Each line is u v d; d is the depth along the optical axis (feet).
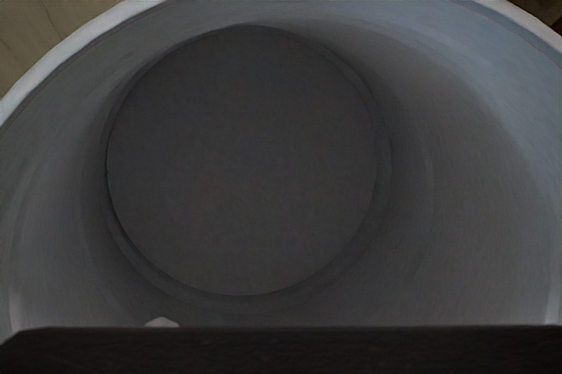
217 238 0.814
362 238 0.807
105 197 0.788
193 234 0.812
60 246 0.651
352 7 0.486
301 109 0.804
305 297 0.805
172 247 0.813
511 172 0.578
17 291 0.540
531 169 0.548
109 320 0.695
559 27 4.446
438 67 0.551
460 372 0.209
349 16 0.522
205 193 0.809
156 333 0.228
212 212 0.811
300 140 0.808
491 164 0.605
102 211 0.784
